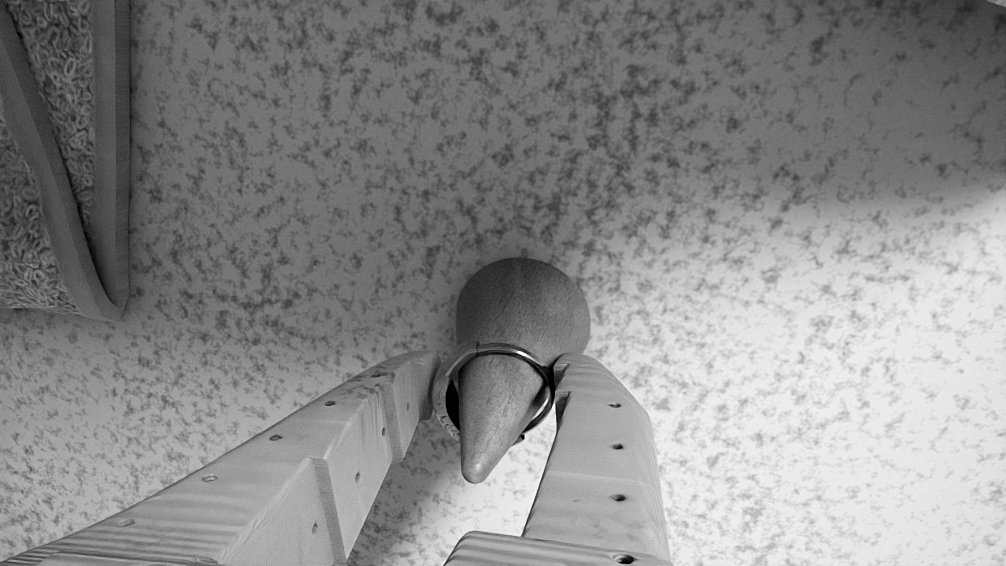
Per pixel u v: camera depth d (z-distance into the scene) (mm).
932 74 106
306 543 79
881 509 134
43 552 64
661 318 129
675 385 133
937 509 132
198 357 151
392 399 100
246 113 129
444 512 154
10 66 124
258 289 142
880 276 119
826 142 112
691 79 113
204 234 140
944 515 132
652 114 116
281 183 133
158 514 71
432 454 149
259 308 144
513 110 120
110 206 137
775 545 142
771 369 128
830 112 111
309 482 80
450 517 155
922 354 122
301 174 131
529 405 102
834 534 138
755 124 113
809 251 119
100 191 136
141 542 66
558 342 115
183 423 159
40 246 134
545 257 128
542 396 107
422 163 126
